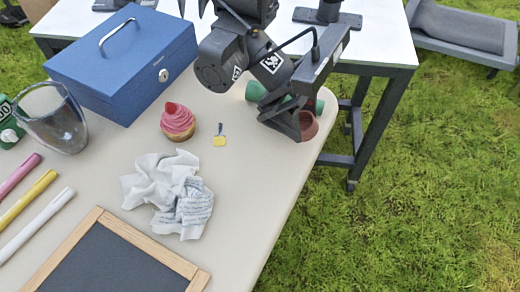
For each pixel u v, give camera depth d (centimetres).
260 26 40.8
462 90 164.7
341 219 122.0
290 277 112.1
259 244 46.4
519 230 120.4
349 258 113.7
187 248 46.3
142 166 52.2
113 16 68.7
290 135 51.7
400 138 147.1
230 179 53.3
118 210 50.2
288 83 43.2
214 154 56.5
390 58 79.4
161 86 65.1
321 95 64.8
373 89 167.0
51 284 42.9
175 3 97.8
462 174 135.9
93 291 42.3
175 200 50.4
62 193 50.0
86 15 94.8
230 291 42.6
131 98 58.3
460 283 108.1
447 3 218.7
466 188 129.2
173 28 65.4
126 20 62.0
